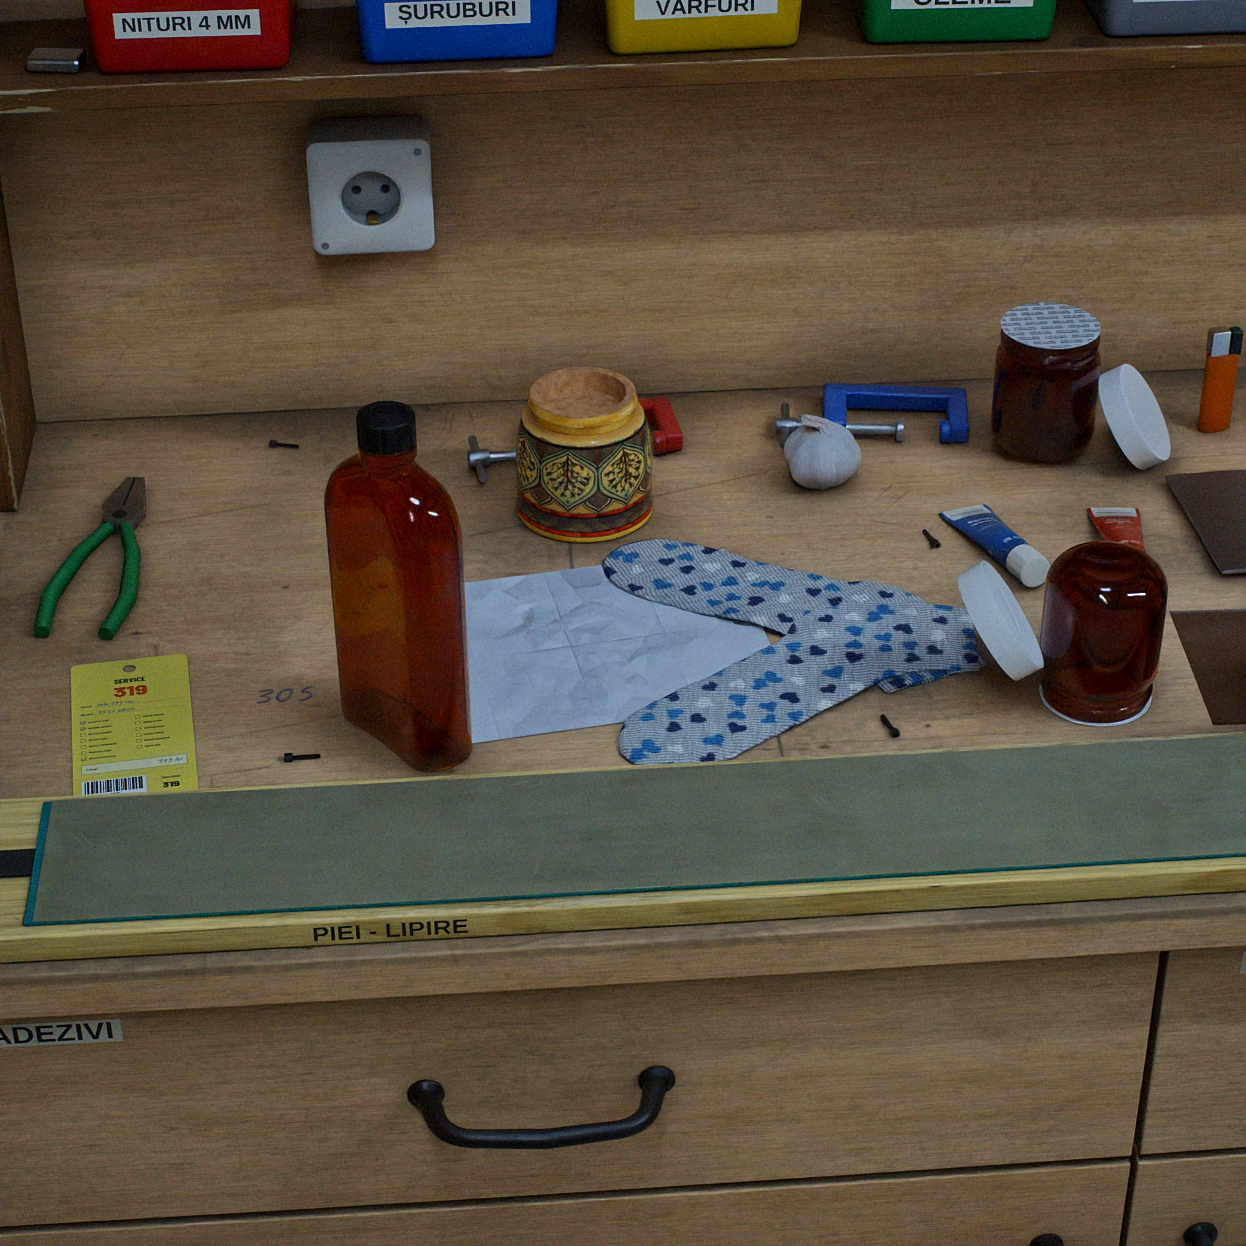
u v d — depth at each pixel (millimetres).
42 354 1816
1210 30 1636
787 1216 1536
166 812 1443
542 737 1533
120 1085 1440
